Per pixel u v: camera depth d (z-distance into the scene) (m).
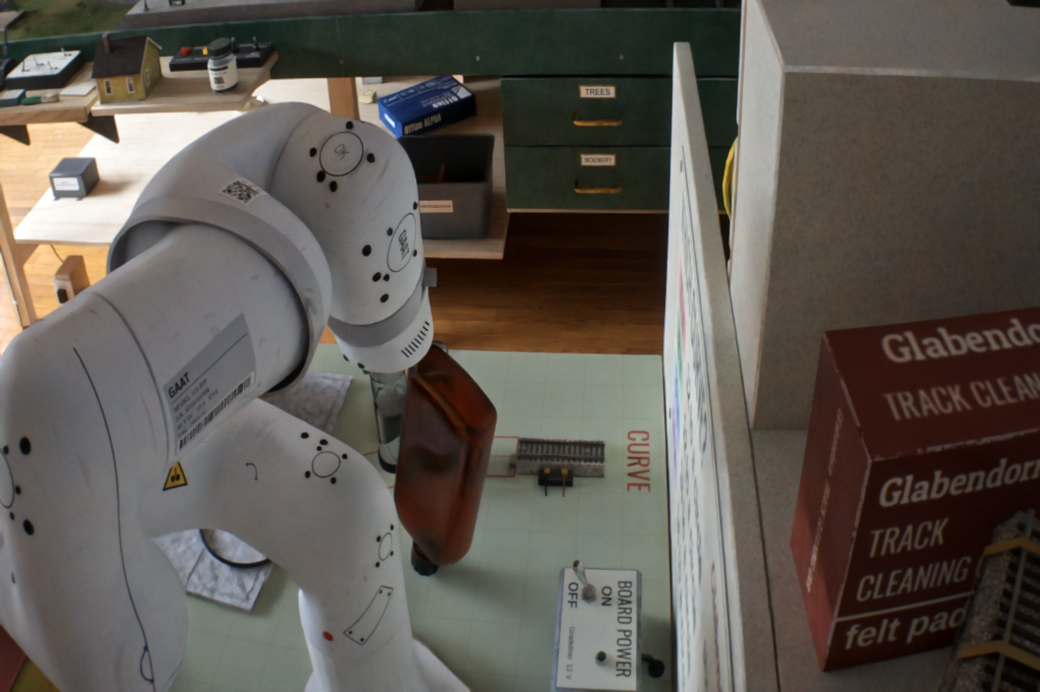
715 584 0.482
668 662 0.755
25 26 2.337
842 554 0.343
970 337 0.358
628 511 0.900
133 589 0.360
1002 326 0.361
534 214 3.075
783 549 0.425
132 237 0.442
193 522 0.566
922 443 0.315
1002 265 0.430
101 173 2.990
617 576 0.777
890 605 0.348
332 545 0.523
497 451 0.983
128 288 0.372
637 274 2.762
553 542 0.877
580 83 2.042
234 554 0.880
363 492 0.534
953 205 0.421
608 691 0.687
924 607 0.349
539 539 0.882
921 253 0.435
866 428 0.326
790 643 0.382
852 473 0.333
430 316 0.602
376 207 0.493
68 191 2.859
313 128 0.520
